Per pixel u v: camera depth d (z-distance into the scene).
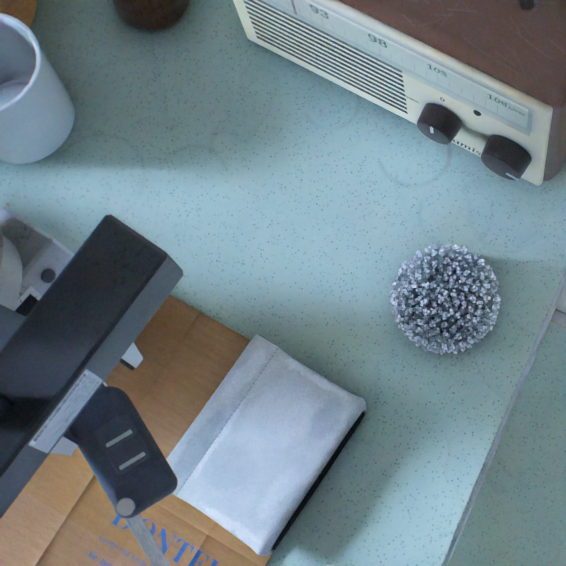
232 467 0.764
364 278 0.824
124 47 0.877
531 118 0.736
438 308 0.803
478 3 0.731
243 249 0.829
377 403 0.797
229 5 0.889
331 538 0.769
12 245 0.498
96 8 0.887
